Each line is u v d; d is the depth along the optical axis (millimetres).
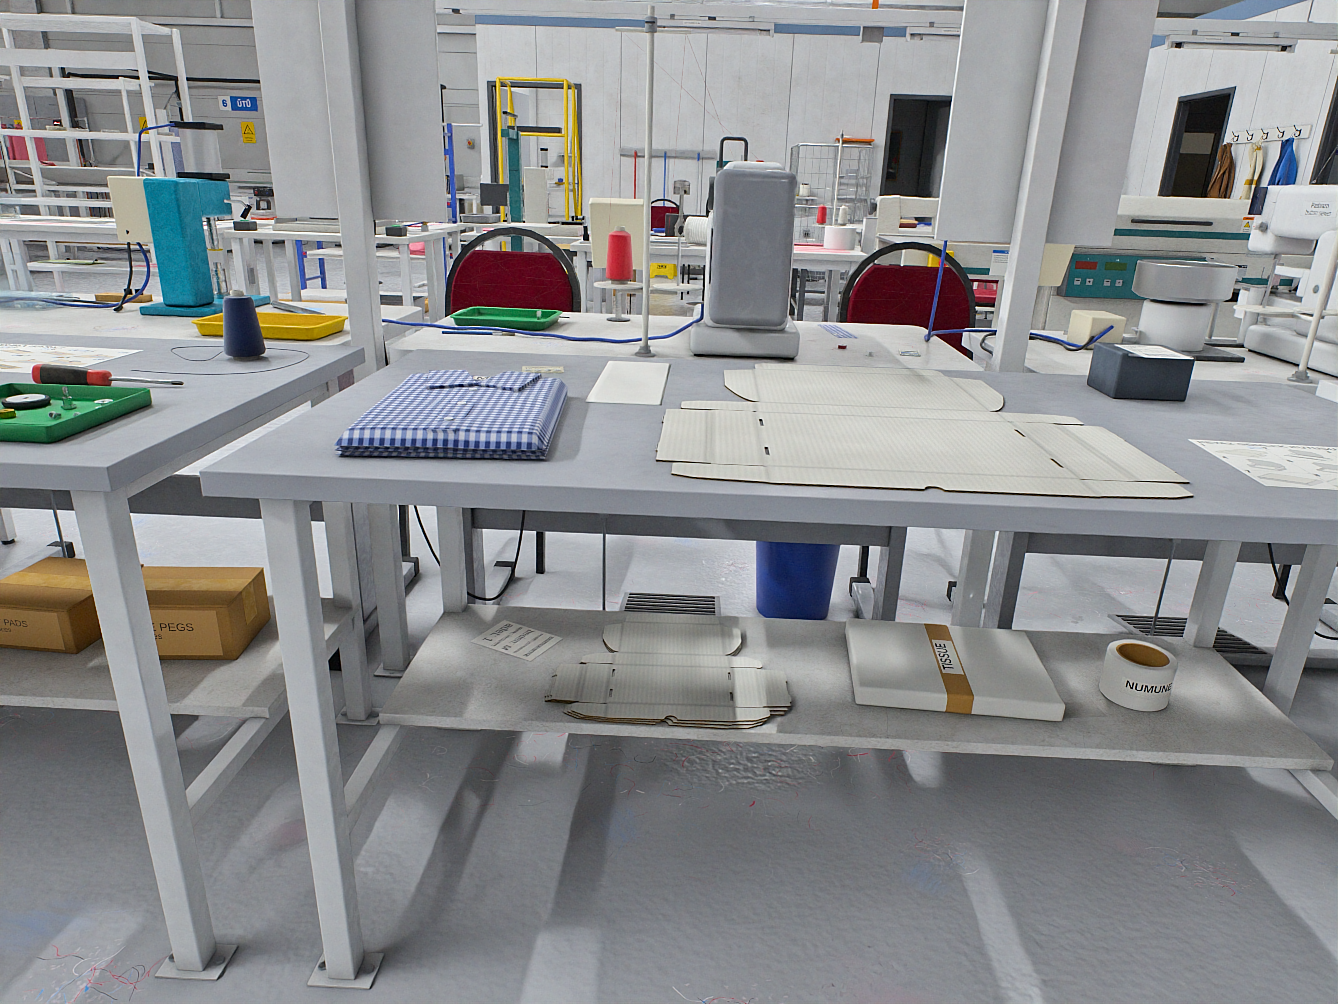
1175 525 930
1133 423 1285
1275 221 2053
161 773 1142
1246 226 3885
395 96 1657
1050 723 1454
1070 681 1581
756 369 1555
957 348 2759
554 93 13274
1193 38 4374
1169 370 1417
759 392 1384
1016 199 1680
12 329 1810
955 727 1434
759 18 4413
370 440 1007
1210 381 1603
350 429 1011
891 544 2049
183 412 1170
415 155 1692
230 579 1610
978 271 3992
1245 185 8187
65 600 1555
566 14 4438
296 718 1104
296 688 1088
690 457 1044
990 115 1631
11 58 4687
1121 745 1402
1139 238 3920
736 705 1458
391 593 1968
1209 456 1133
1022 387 1499
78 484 960
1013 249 1688
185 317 2024
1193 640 1718
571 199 13794
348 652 1795
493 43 10285
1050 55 1549
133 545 1064
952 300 2730
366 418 1054
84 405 1176
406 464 993
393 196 1720
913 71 10226
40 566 1682
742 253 1623
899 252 4622
